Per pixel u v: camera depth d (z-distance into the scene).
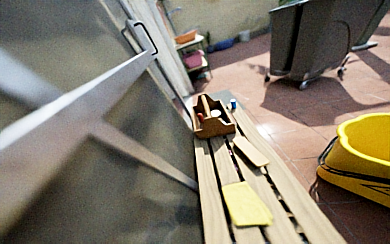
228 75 2.297
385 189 0.487
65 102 0.152
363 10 0.903
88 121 0.171
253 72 2.073
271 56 1.437
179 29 3.878
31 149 0.112
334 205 0.625
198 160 0.519
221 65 2.867
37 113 0.133
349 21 0.933
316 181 0.720
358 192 0.602
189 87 2.109
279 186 0.364
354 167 0.495
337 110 1.035
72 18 0.224
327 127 0.949
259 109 1.336
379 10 1.347
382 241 0.507
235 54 3.204
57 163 0.125
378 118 0.531
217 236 0.323
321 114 1.053
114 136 0.205
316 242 0.268
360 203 0.604
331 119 0.990
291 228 0.294
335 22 0.916
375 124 0.555
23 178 0.102
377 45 1.578
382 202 0.555
